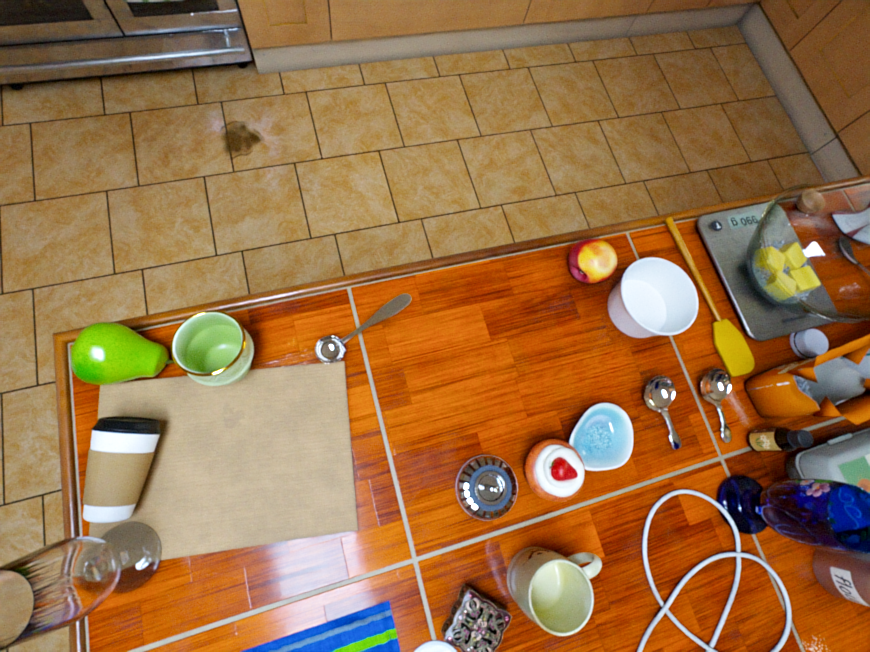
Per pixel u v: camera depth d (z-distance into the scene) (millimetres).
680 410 631
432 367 604
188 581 498
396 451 567
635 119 1967
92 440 475
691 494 598
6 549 1231
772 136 2043
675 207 1856
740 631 556
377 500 548
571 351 636
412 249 1646
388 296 625
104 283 1471
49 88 1649
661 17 2047
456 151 1796
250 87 1761
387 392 587
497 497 549
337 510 535
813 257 740
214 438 540
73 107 1640
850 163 1896
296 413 561
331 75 1827
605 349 643
